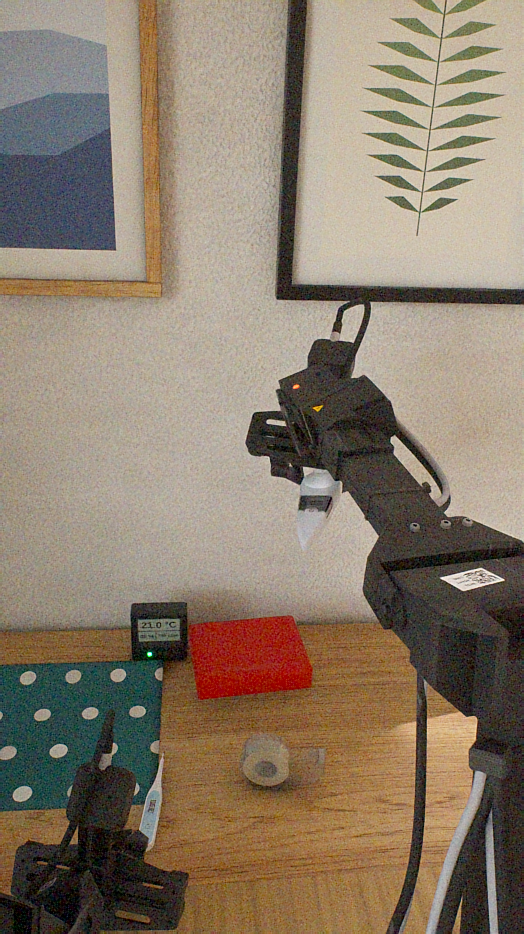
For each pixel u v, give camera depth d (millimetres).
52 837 764
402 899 436
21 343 905
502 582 393
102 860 593
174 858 748
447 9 780
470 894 393
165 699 954
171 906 607
